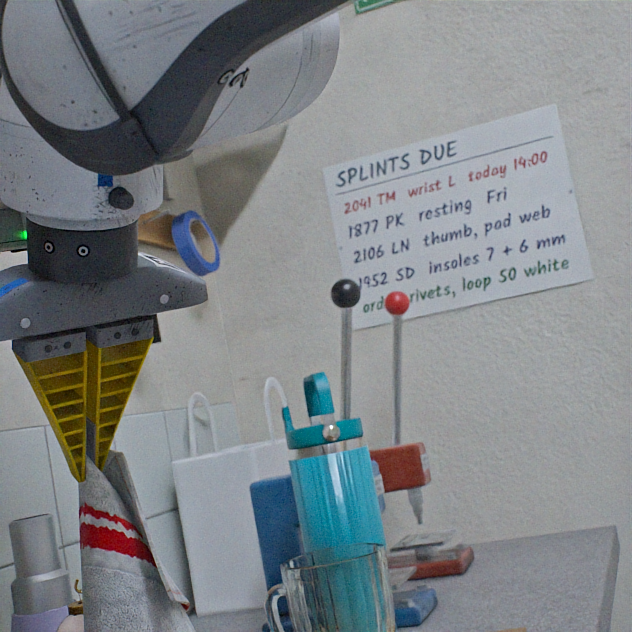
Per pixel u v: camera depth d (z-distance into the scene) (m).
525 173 1.561
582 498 1.515
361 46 1.669
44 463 1.157
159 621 0.564
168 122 0.353
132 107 0.347
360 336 1.650
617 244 1.511
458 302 1.590
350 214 1.661
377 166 1.647
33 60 0.347
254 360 1.717
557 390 1.534
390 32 1.652
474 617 1.059
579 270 1.526
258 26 0.329
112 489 0.579
